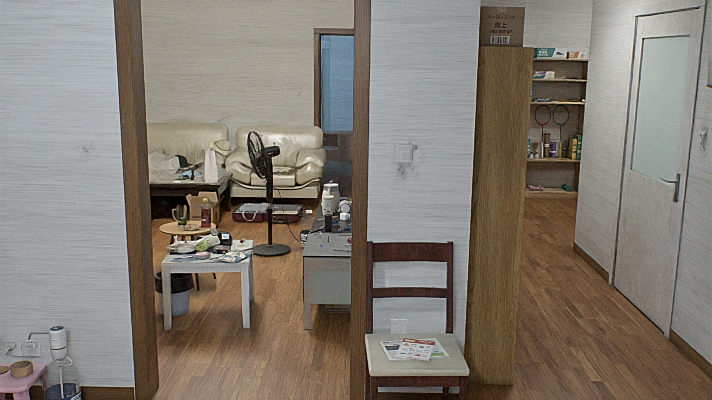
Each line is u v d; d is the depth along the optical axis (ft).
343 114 39.651
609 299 16.715
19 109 10.580
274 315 15.418
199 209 22.528
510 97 11.265
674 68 14.463
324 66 45.413
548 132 29.063
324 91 45.716
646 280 15.605
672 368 13.009
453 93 10.424
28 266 11.084
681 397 11.892
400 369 9.534
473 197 11.608
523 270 18.922
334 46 38.895
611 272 17.655
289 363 13.020
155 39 27.728
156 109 28.290
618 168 17.392
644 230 15.758
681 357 13.496
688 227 13.594
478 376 12.254
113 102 10.535
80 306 11.206
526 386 12.222
